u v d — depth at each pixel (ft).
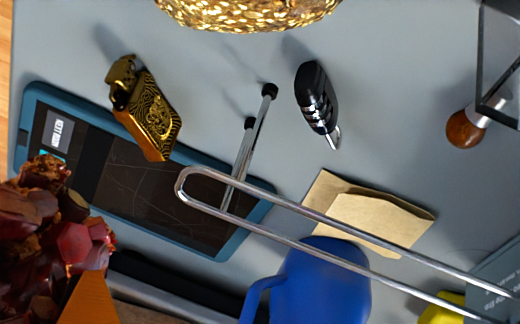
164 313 1.940
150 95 1.388
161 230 1.831
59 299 0.294
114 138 1.553
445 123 1.302
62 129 1.574
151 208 1.754
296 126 1.419
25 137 1.636
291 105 1.373
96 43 1.373
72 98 1.514
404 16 1.131
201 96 1.420
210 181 1.590
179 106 1.464
